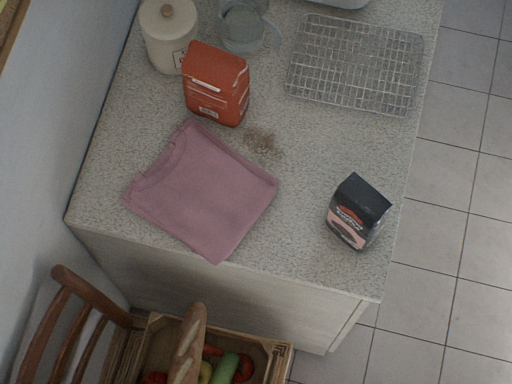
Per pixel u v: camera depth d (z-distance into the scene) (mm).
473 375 2180
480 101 2457
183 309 2042
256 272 1423
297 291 1485
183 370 1581
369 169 1463
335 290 1397
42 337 1359
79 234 1505
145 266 1634
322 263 1404
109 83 1523
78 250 1588
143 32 1424
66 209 1448
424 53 1544
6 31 999
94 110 1471
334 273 1398
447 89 2471
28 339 1411
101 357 2029
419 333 2218
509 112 2445
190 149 1454
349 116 1499
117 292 2031
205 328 1680
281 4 1580
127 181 1455
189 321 1617
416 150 2402
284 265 1402
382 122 1495
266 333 2065
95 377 2016
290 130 1489
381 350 2203
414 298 2251
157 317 1646
